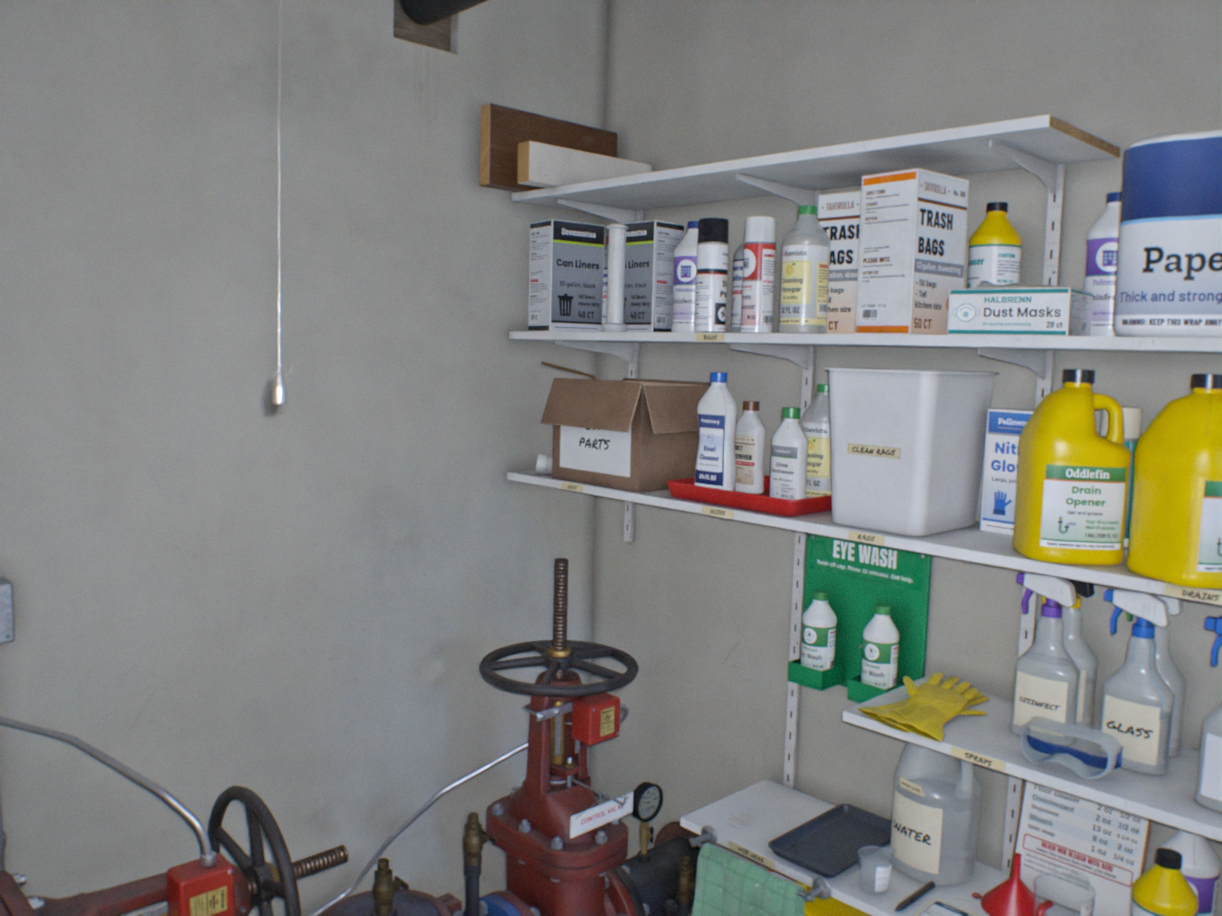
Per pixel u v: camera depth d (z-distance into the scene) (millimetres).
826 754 2196
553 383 2338
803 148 2166
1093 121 1729
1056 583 1649
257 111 1961
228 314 1958
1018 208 1833
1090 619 1774
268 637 2075
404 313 2237
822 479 2009
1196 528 1349
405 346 2246
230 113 1924
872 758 2112
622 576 2635
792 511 1884
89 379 1789
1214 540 1344
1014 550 1611
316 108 2047
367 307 2171
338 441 2150
